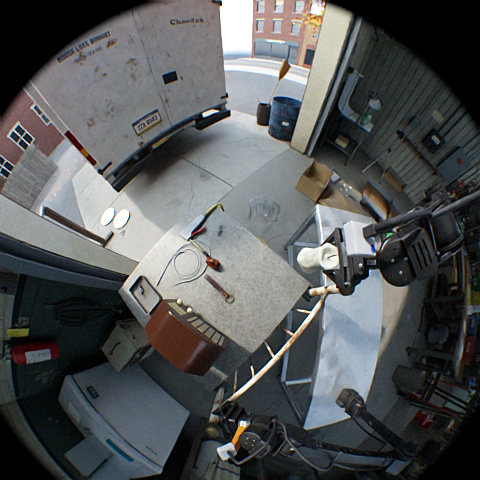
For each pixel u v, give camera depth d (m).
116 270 0.722
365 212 1.545
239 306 0.569
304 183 1.443
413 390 0.590
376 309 0.611
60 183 2.051
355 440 0.814
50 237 0.309
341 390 0.523
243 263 0.604
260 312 0.563
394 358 1.107
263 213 1.531
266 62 6.180
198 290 0.584
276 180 1.631
